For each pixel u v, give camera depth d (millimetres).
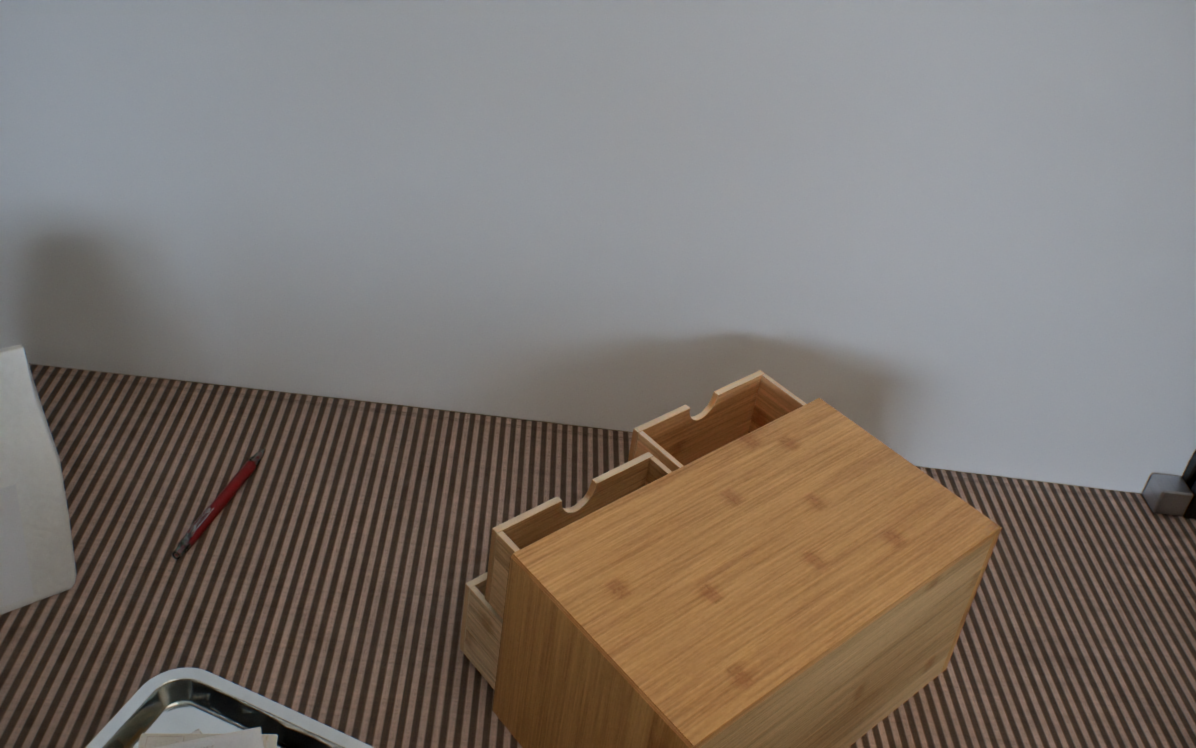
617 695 727
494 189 1018
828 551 832
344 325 1092
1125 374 1117
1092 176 1012
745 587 791
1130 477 1181
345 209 1029
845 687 816
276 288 1071
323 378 1123
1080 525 1137
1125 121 987
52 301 1080
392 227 1038
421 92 973
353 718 843
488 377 1122
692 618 761
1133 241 1044
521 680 818
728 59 957
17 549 857
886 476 911
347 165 1007
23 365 823
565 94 973
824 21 942
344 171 1010
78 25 948
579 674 756
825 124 987
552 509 843
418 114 983
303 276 1065
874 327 1091
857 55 956
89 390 1096
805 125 987
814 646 757
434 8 937
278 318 1088
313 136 994
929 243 1045
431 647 903
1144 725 946
